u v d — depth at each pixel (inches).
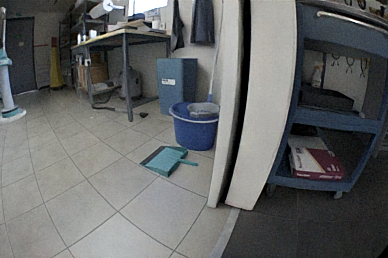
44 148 29.61
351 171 18.40
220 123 16.26
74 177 23.37
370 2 17.81
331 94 25.56
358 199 10.41
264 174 16.60
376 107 21.12
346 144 29.21
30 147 27.63
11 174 15.06
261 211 18.16
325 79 39.00
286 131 17.74
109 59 99.29
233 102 14.98
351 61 31.09
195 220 18.10
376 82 21.71
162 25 68.63
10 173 15.10
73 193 19.23
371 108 24.02
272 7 12.26
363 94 29.53
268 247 11.20
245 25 17.32
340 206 11.98
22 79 90.69
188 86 58.05
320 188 15.16
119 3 82.92
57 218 12.52
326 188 14.48
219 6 53.85
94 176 25.32
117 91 101.39
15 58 79.31
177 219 18.27
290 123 17.27
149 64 79.57
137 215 18.29
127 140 41.36
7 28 61.93
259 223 15.90
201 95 67.65
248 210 18.95
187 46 65.63
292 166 21.00
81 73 79.13
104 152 34.32
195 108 41.49
